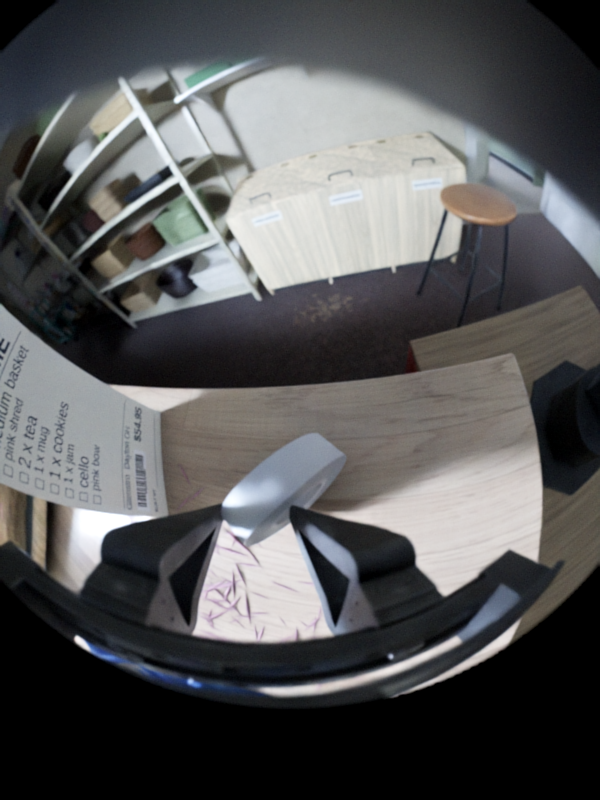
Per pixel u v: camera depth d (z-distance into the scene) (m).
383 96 0.881
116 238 1.643
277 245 1.289
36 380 0.092
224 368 1.389
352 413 0.153
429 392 0.141
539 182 1.350
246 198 1.182
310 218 1.139
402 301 1.243
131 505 0.112
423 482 0.107
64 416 0.103
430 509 0.094
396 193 0.973
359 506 0.112
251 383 1.260
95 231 1.342
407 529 0.092
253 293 1.605
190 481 0.154
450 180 0.858
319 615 0.064
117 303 2.174
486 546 0.060
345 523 0.067
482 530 0.069
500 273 1.084
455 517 0.084
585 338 0.200
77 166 0.882
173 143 1.153
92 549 0.110
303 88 0.902
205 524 0.067
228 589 0.086
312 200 1.057
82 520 0.138
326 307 1.409
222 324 1.641
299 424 0.161
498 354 0.281
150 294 1.879
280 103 0.983
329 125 1.075
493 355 0.284
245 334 1.503
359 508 0.111
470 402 0.124
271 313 1.538
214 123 1.073
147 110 0.686
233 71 0.673
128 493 0.117
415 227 1.104
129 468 0.134
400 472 0.117
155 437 0.183
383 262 1.320
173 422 0.196
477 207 0.627
